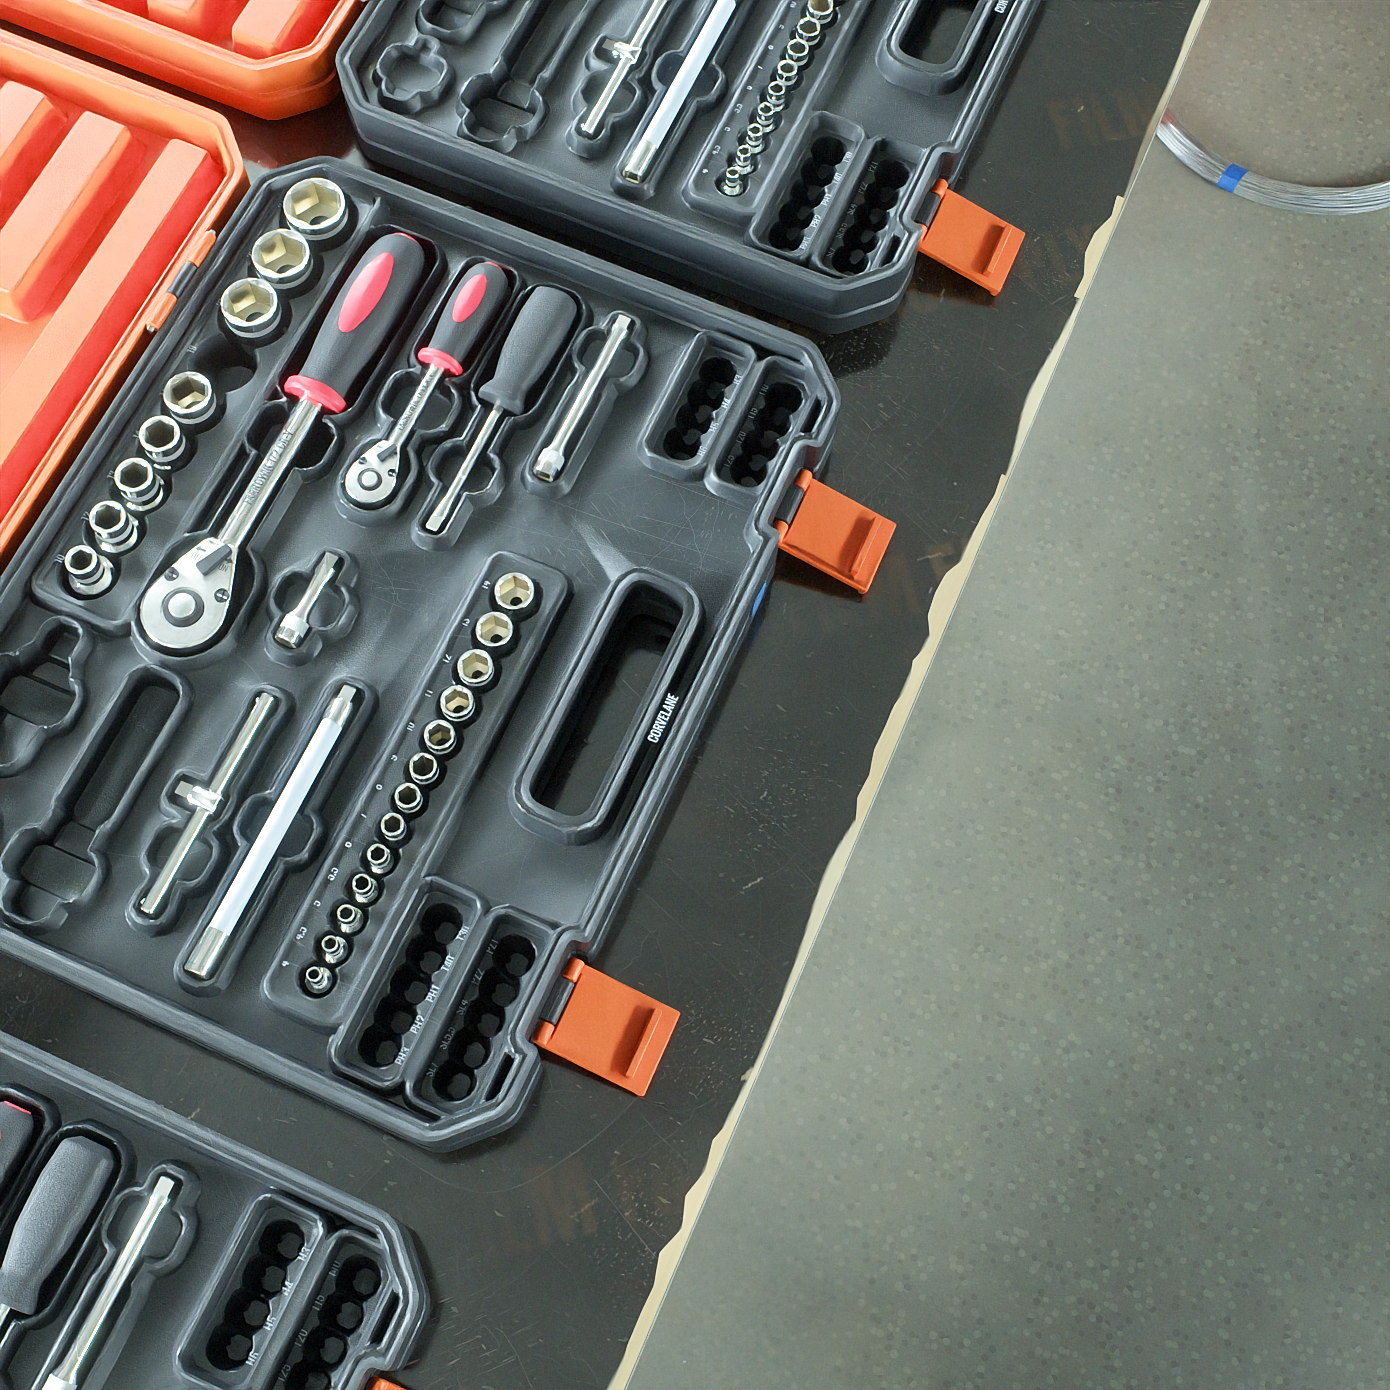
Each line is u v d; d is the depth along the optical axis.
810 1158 1.542
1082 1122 1.556
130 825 0.829
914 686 0.894
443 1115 0.776
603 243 0.976
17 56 0.978
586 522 0.889
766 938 0.847
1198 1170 1.543
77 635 0.865
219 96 1.007
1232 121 1.946
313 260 0.964
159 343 0.909
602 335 0.923
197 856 0.822
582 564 0.881
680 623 0.856
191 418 0.893
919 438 0.945
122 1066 0.821
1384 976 1.607
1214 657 1.717
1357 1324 1.499
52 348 0.912
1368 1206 1.534
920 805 1.658
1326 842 1.651
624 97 0.980
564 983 0.810
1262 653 1.719
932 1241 1.518
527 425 0.907
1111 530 1.764
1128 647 1.719
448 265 0.942
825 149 0.984
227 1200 0.769
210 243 0.928
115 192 0.967
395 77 0.987
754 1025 0.832
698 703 0.841
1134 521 1.768
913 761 1.674
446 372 0.913
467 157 0.957
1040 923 1.620
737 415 0.903
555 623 0.865
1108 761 1.677
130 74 1.023
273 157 1.004
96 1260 0.759
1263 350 1.842
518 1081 0.777
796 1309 1.497
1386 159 1.931
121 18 0.982
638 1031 0.818
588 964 0.841
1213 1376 1.483
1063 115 1.023
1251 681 1.708
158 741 0.836
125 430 0.895
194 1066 0.821
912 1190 1.533
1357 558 1.757
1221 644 1.722
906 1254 1.514
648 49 0.985
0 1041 0.781
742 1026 0.831
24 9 1.014
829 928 1.615
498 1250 0.794
